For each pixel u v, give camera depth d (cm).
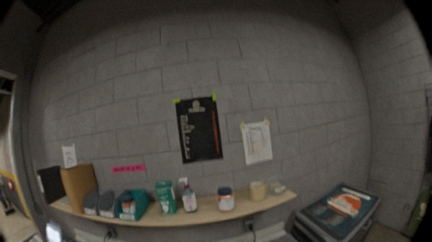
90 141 81.8
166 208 66.7
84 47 81.8
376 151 95.8
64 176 54.4
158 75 87.3
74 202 54.8
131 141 84.9
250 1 95.2
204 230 87.0
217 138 89.2
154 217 64.5
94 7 82.1
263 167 91.4
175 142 87.3
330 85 99.5
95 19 82.6
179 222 59.9
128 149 84.5
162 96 87.3
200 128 88.6
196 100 88.7
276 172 92.2
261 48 93.8
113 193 79.1
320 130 96.7
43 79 75.2
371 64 85.2
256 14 94.9
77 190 57.6
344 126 100.3
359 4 53.9
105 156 82.8
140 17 86.8
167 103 87.4
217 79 90.3
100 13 83.1
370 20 52.0
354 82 105.1
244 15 93.8
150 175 85.3
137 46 86.4
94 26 82.6
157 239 83.8
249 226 82.7
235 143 90.2
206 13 91.2
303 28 99.3
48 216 69.2
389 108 68.8
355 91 104.6
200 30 90.4
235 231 88.8
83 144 81.1
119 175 83.3
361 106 105.5
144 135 85.7
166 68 87.8
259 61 93.2
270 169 91.8
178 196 86.4
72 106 80.5
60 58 78.4
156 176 85.6
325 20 105.0
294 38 97.3
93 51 82.8
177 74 88.3
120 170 83.5
